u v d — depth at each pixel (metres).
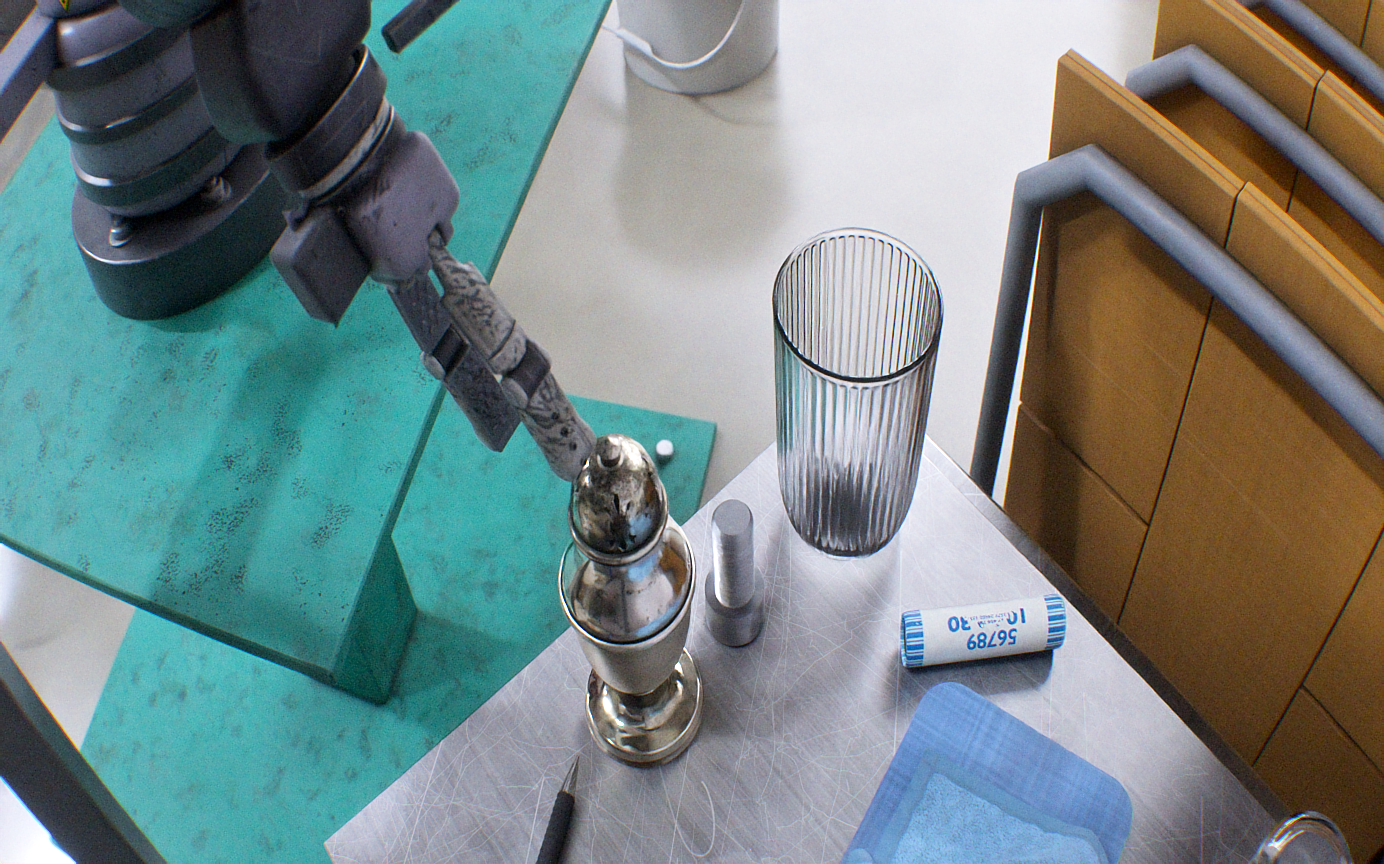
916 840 0.472
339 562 0.587
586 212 1.517
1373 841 0.600
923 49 1.686
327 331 0.686
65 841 0.618
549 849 0.480
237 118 0.313
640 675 0.465
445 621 1.160
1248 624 0.645
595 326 1.398
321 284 0.338
